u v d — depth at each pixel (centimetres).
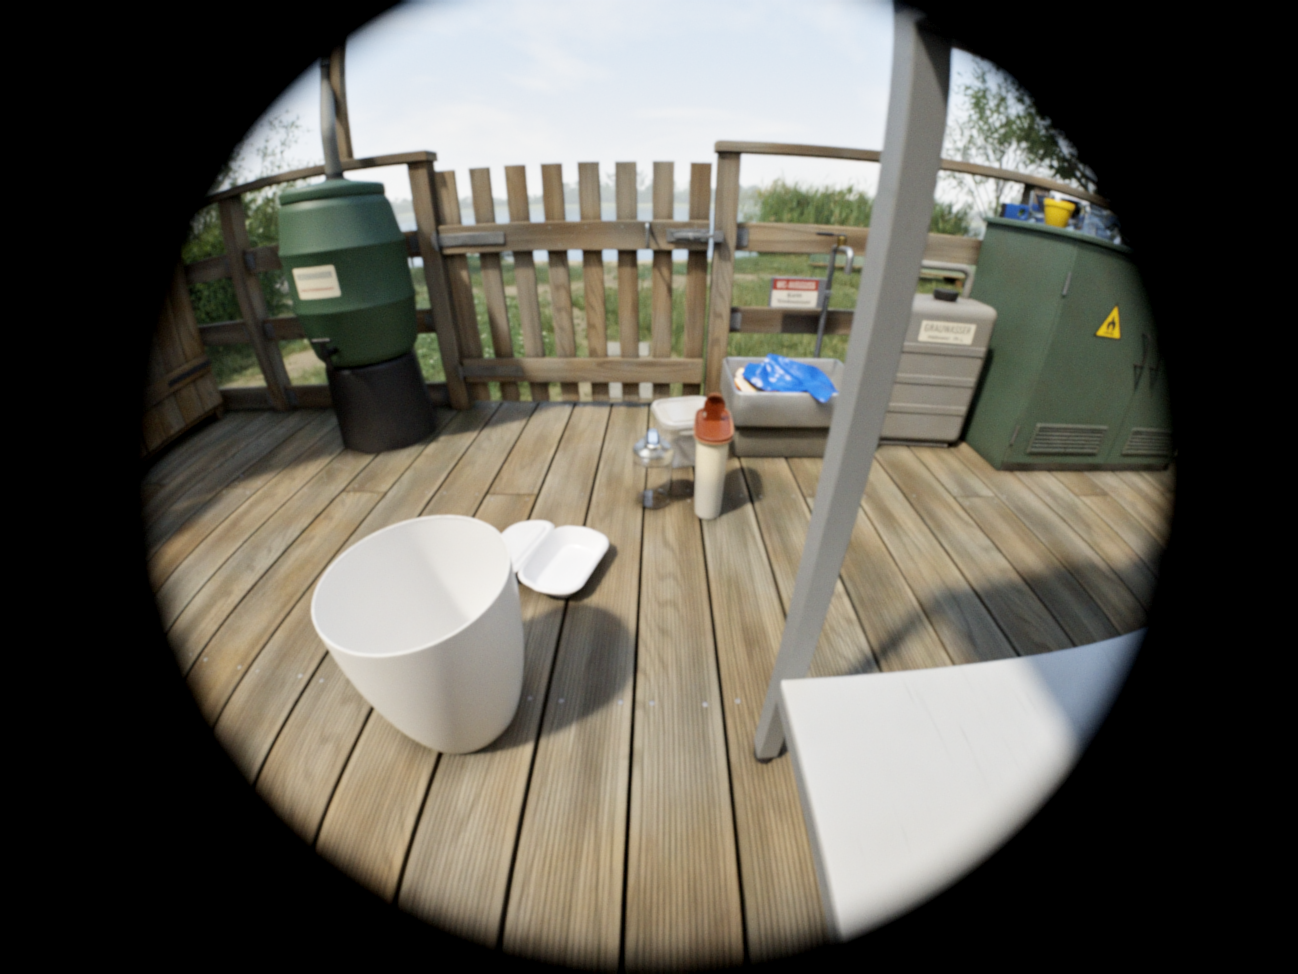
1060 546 104.8
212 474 132.1
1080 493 125.1
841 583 96.7
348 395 135.0
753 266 972.4
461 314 157.2
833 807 40.1
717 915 47.3
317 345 125.9
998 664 52.9
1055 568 97.9
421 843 53.2
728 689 75.6
